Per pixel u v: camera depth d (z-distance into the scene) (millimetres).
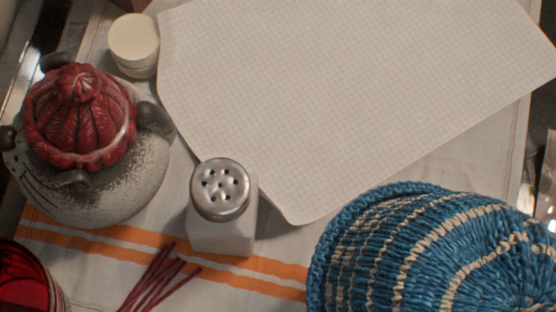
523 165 630
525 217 439
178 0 676
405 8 675
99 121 495
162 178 575
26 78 639
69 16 671
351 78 652
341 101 645
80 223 557
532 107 647
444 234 416
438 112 642
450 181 623
